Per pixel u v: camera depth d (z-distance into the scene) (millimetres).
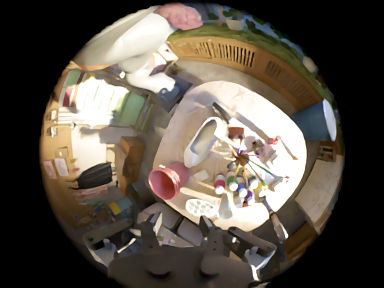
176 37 487
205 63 1038
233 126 429
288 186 303
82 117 450
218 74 1015
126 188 1660
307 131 382
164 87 505
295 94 424
